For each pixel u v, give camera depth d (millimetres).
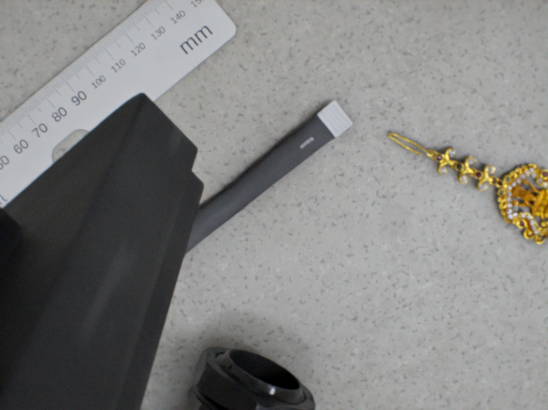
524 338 493
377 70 477
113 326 55
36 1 469
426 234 486
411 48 477
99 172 67
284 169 473
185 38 471
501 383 495
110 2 470
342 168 482
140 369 57
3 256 67
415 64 478
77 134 476
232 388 444
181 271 484
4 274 64
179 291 485
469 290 490
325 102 478
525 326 493
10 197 476
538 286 491
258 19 473
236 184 474
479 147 483
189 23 471
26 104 472
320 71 477
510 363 494
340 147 481
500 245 488
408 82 478
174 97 476
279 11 473
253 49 475
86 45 472
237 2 472
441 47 477
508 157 484
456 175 484
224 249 484
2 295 60
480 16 476
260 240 484
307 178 482
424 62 478
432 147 482
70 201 66
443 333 491
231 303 487
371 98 479
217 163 480
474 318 491
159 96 475
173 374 489
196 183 78
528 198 482
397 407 495
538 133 483
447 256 488
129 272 60
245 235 483
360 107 479
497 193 483
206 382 448
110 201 63
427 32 476
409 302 489
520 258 489
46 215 69
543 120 482
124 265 60
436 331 491
